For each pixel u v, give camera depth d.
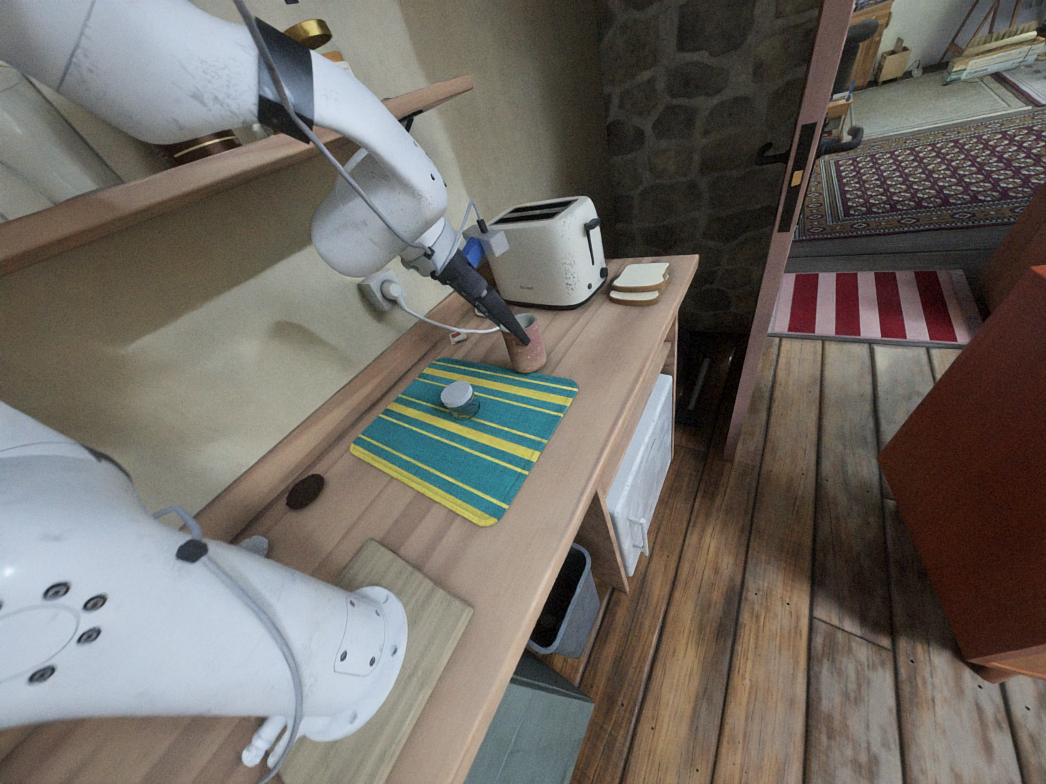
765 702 0.798
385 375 0.716
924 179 2.170
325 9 0.524
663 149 1.312
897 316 1.471
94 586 0.152
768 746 0.750
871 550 0.937
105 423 0.419
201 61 0.177
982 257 1.567
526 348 0.562
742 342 1.648
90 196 0.267
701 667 0.874
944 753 0.677
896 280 1.624
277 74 0.174
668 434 1.092
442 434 0.563
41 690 0.145
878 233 1.919
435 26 0.678
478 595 0.362
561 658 0.977
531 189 1.032
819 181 2.599
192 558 0.190
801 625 0.872
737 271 1.493
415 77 0.663
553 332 0.689
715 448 1.295
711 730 0.792
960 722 0.697
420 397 0.663
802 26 0.943
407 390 0.696
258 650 0.221
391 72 0.624
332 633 0.273
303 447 0.606
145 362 0.437
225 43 0.183
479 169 0.844
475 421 0.561
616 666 0.927
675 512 1.171
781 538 1.021
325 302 0.604
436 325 0.805
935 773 0.664
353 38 0.563
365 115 0.224
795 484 1.117
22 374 0.364
